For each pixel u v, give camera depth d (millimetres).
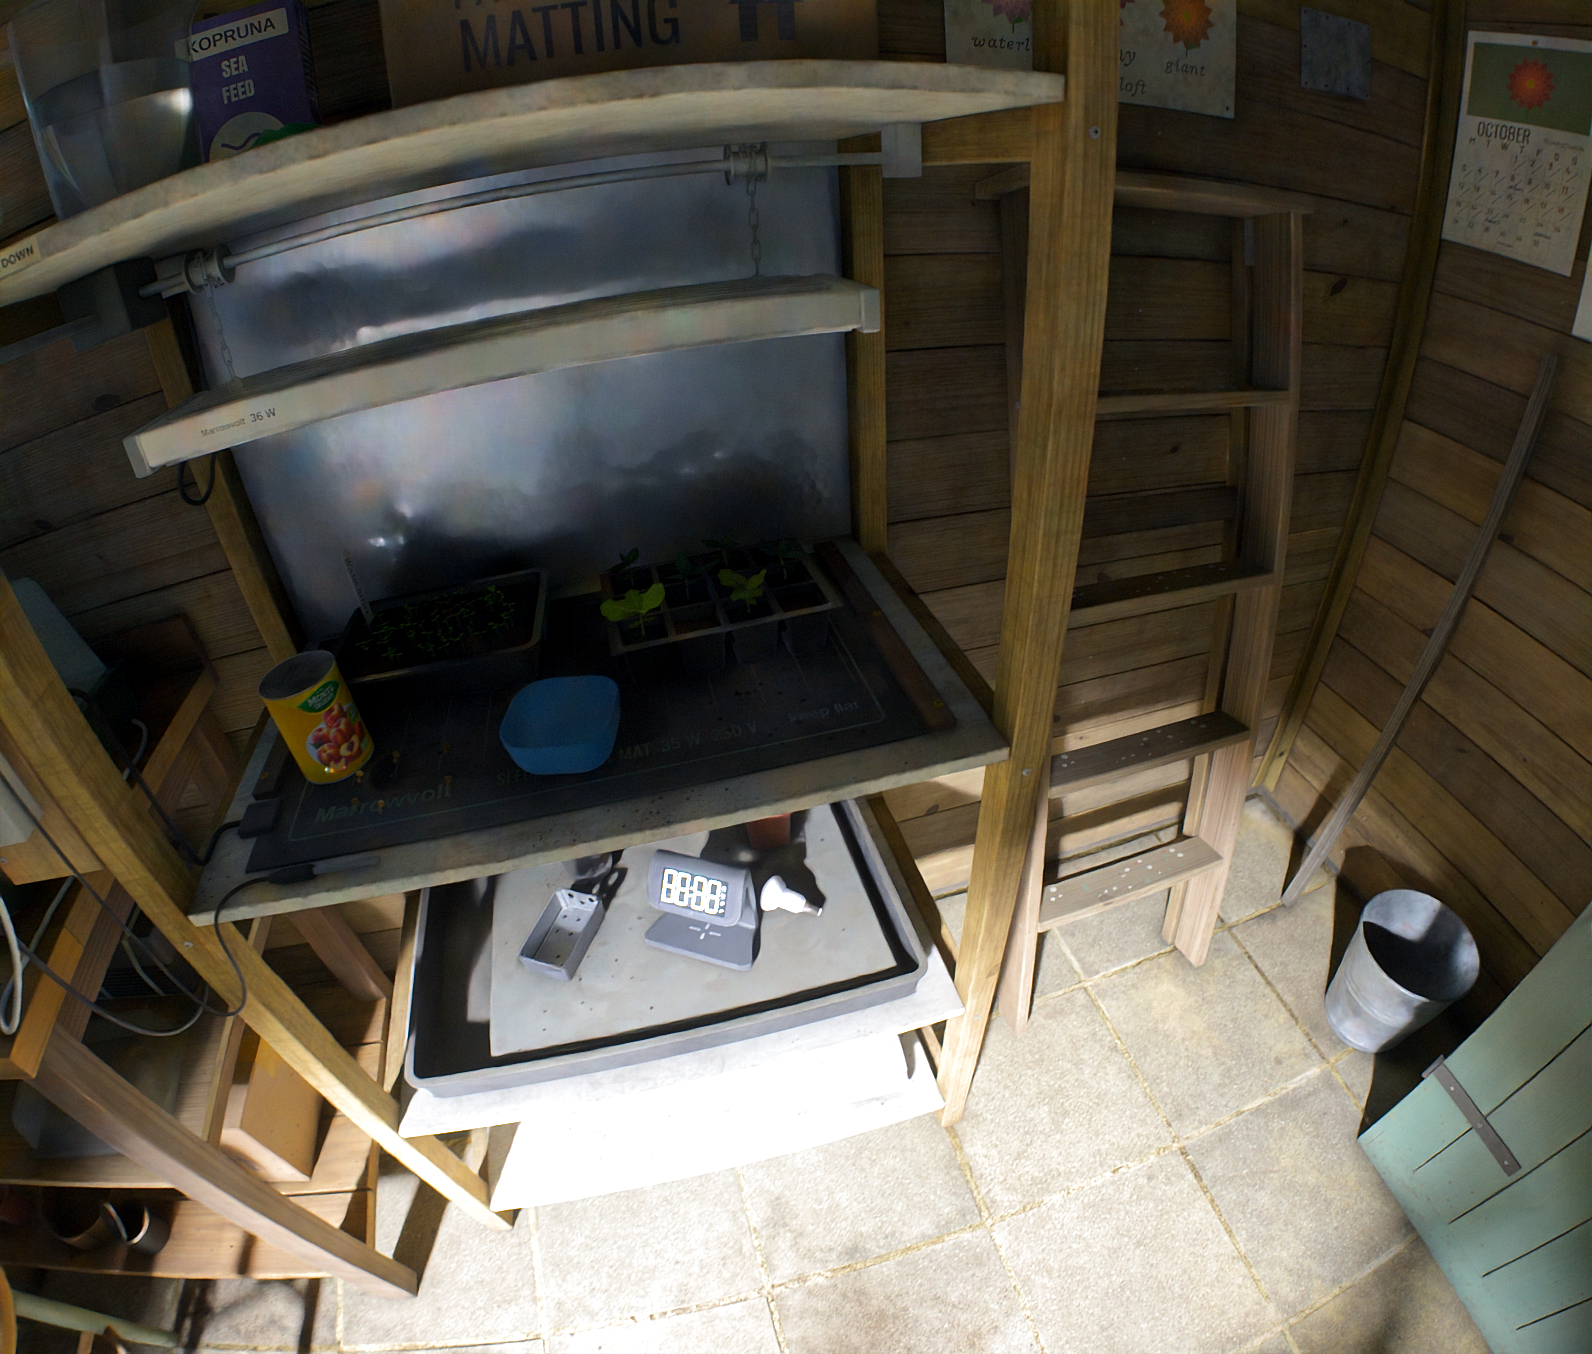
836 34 398
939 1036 1296
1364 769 1233
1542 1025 662
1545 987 661
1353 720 1375
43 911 499
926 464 983
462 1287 930
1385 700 1283
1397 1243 854
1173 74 734
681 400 837
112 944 585
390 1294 879
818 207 748
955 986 930
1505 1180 690
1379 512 1211
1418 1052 1119
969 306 871
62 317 414
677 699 712
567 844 574
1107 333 934
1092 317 435
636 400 823
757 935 955
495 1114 798
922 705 670
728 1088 1086
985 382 935
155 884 480
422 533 837
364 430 749
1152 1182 1032
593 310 537
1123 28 690
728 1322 909
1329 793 1471
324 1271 797
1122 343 947
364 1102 719
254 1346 788
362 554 827
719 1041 863
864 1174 1096
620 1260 985
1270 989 1289
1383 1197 923
